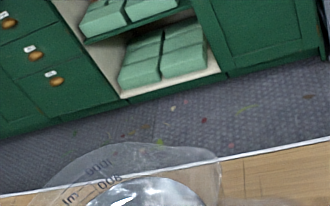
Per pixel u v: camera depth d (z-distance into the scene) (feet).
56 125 7.070
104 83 5.802
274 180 0.926
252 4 4.573
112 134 6.101
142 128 5.868
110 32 5.219
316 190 0.854
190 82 5.930
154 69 5.749
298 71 5.226
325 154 0.911
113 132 6.127
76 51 5.386
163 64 5.734
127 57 6.392
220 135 5.038
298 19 4.628
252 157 1.007
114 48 6.320
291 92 5.007
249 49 5.090
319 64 5.135
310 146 0.948
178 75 5.755
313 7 4.477
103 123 6.430
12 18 5.035
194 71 5.658
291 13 4.604
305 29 4.725
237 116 5.146
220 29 4.867
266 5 4.561
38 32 5.174
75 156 6.123
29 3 4.837
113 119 6.383
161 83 5.841
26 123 6.799
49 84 5.957
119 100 6.405
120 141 5.884
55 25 5.057
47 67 5.718
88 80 5.802
